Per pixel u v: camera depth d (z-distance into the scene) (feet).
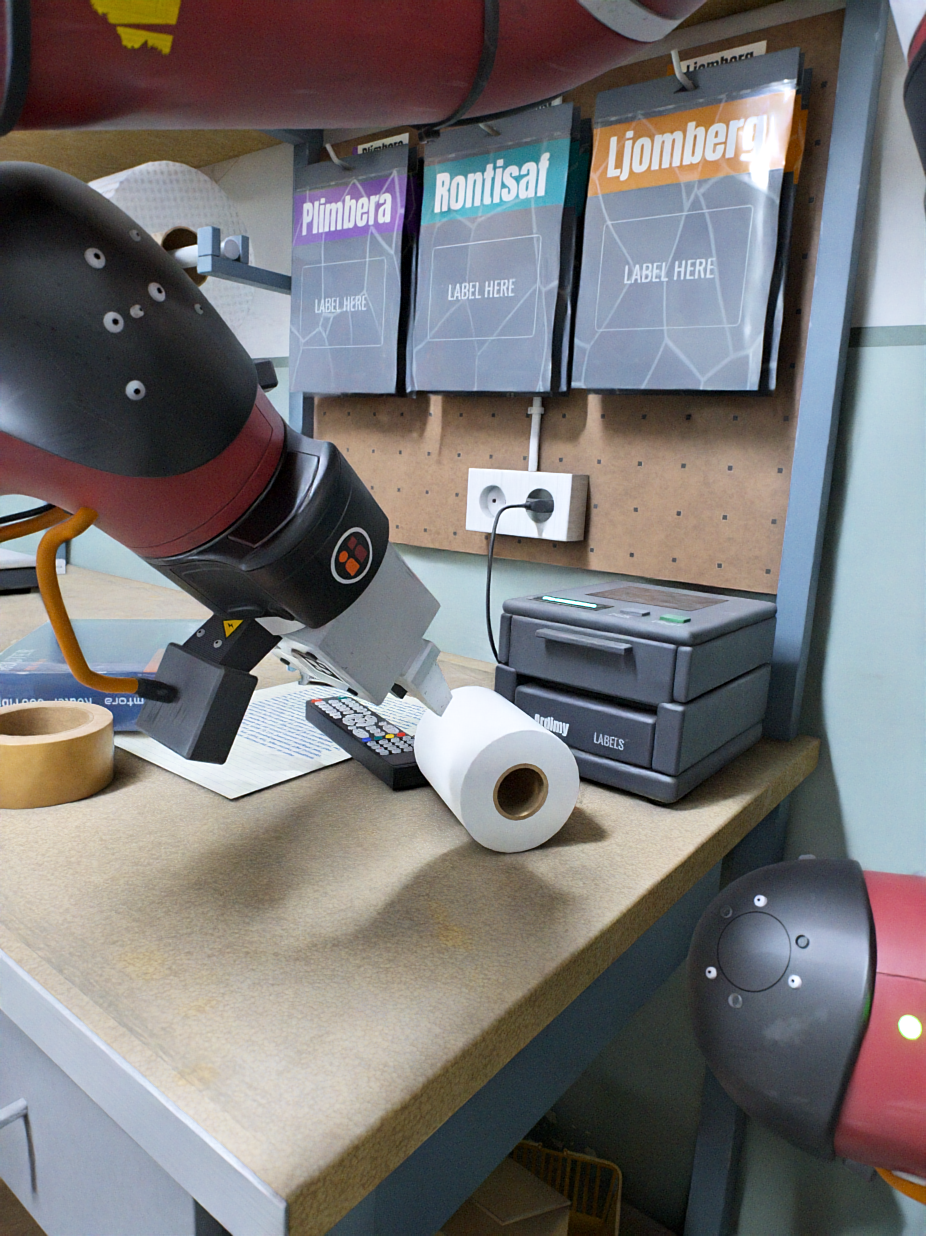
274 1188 0.936
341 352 3.499
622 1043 3.327
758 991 0.830
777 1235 2.999
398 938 1.445
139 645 2.635
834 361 2.430
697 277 2.536
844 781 2.685
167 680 1.190
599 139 2.700
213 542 1.022
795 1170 2.930
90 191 0.845
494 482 3.163
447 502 3.484
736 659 2.229
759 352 2.453
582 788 2.170
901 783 2.579
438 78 0.890
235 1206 0.973
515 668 2.275
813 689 2.714
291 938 1.427
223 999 1.257
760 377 2.516
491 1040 1.239
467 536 3.438
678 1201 3.245
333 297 3.487
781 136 2.341
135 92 0.688
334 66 0.790
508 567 3.415
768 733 2.675
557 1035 1.890
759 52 2.526
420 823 1.909
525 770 1.870
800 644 2.582
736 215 2.440
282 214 4.009
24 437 0.841
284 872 1.652
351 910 1.526
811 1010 0.791
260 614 1.127
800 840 2.795
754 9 2.588
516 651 2.266
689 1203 3.028
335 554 1.036
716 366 2.531
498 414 3.276
